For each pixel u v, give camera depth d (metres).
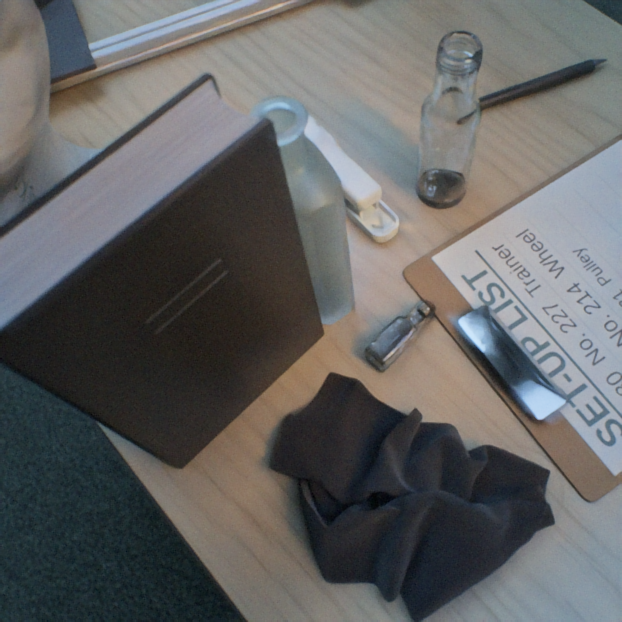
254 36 0.576
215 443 0.434
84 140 0.540
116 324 0.266
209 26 0.570
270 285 0.346
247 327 0.359
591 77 0.539
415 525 0.374
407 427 0.413
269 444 0.432
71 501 1.195
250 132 0.250
